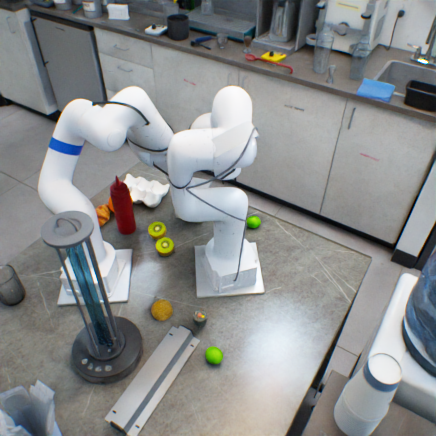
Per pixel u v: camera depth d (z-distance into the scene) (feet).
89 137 2.959
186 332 3.301
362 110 6.494
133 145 3.431
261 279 3.756
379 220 7.575
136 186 4.516
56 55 9.650
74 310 3.531
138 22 8.368
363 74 6.821
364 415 2.618
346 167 7.278
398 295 3.452
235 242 3.427
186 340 3.275
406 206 7.096
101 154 10.195
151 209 4.440
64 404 2.968
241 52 7.378
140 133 3.184
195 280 3.776
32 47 9.715
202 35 7.918
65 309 3.537
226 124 2.619
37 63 9.990
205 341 3.341
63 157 3.238
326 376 6.239
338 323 3.474
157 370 3.072
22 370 3.144
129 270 3.809
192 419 2.907
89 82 9.593
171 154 2.626
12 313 3.500
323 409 2.999
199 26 7.886
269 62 6.895
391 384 2.365
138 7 8.682
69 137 3.174
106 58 8.874
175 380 3.107
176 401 2.996
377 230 7.735
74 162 3.350
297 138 7.469
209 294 3.631
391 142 6.551
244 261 3.584
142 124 3.099
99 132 2.888
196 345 3.304
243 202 3.197
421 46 7.412
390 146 6.601
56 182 3.239
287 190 8.350
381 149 6.716
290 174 8.059
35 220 8.530
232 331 3.409
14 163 9.894
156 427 2.866
